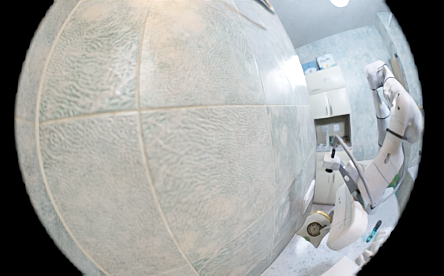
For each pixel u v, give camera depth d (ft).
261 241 0.588
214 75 0.513
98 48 0.230
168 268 0.232
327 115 3.692
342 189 0.588
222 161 0.480
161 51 0.377
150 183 0.310
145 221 0.265
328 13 2.116
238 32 0.693
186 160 0.392
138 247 0.212
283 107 0.904
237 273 0.417
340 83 3.067
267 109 0.738
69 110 0.174
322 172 3.857
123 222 0.219
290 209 0.887
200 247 0.346
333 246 0.214
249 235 0.523
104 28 0.231
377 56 1.632
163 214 0.308
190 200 0.374
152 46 0.356
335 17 2.144
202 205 0.397
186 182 0.379
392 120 0.193
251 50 0.743
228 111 0.533
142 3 0.317
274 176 0.715
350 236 0.165
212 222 0.406
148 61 0.347
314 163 1.565
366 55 2.179
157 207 0.302
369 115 2.657
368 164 2.334
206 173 0.430
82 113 0.206
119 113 0.283
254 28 0.867
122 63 0.291
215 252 0.378
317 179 4.016
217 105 0.504
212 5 0.589
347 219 0.283
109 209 0.206
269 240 0.651
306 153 1.237
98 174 0.215
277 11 2.748
